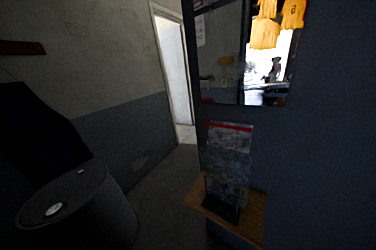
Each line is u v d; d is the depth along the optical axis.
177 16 1.857
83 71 1.031
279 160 0.460
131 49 1.348
